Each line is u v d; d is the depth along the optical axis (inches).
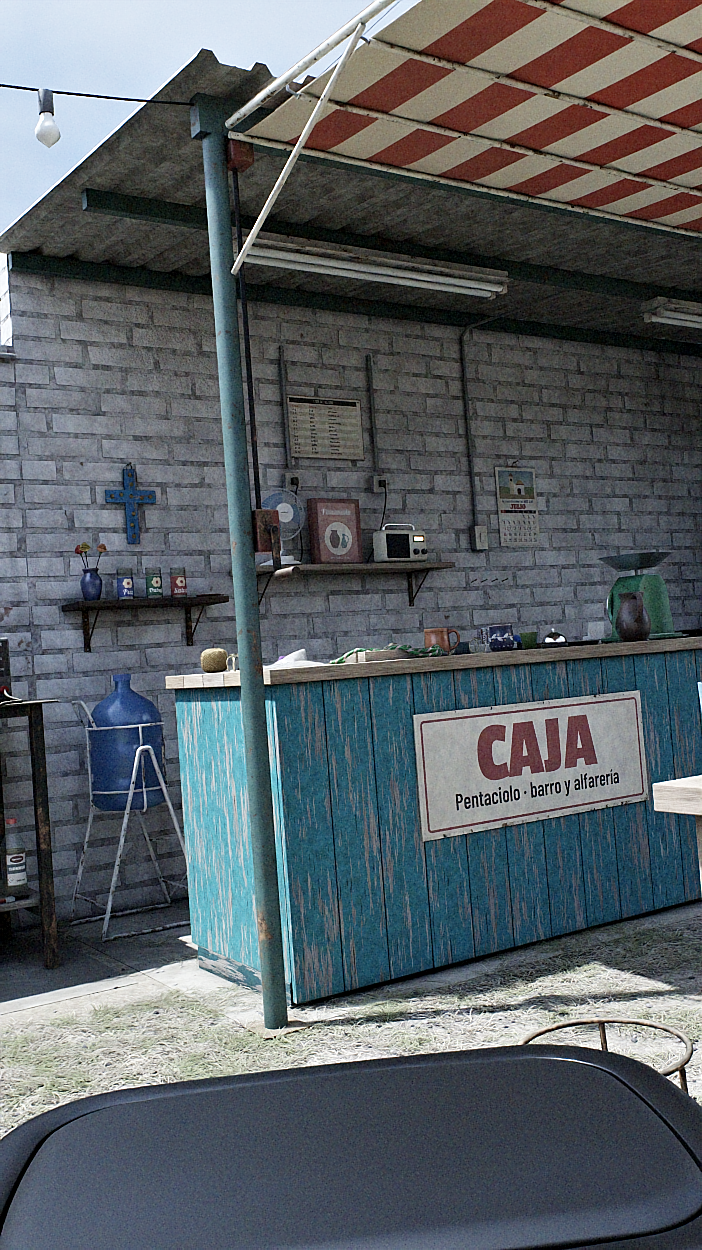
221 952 129.83
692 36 94.40
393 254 163.19
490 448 217.15
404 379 207.05
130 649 174.93
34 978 136.10
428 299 202.58
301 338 195.60
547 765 135.53
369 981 120.15
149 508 178.24
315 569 184.60
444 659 127.62
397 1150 22.96
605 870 139.80
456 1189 21.21
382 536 195.31
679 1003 109.38
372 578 200.20
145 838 170.60
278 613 189.34
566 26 92.02
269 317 192.50
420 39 93.38
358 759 121.35
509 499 218.46
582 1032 102.40
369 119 109.66
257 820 110.39
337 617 195.63
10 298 168.47
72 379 172.66
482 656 130.63
